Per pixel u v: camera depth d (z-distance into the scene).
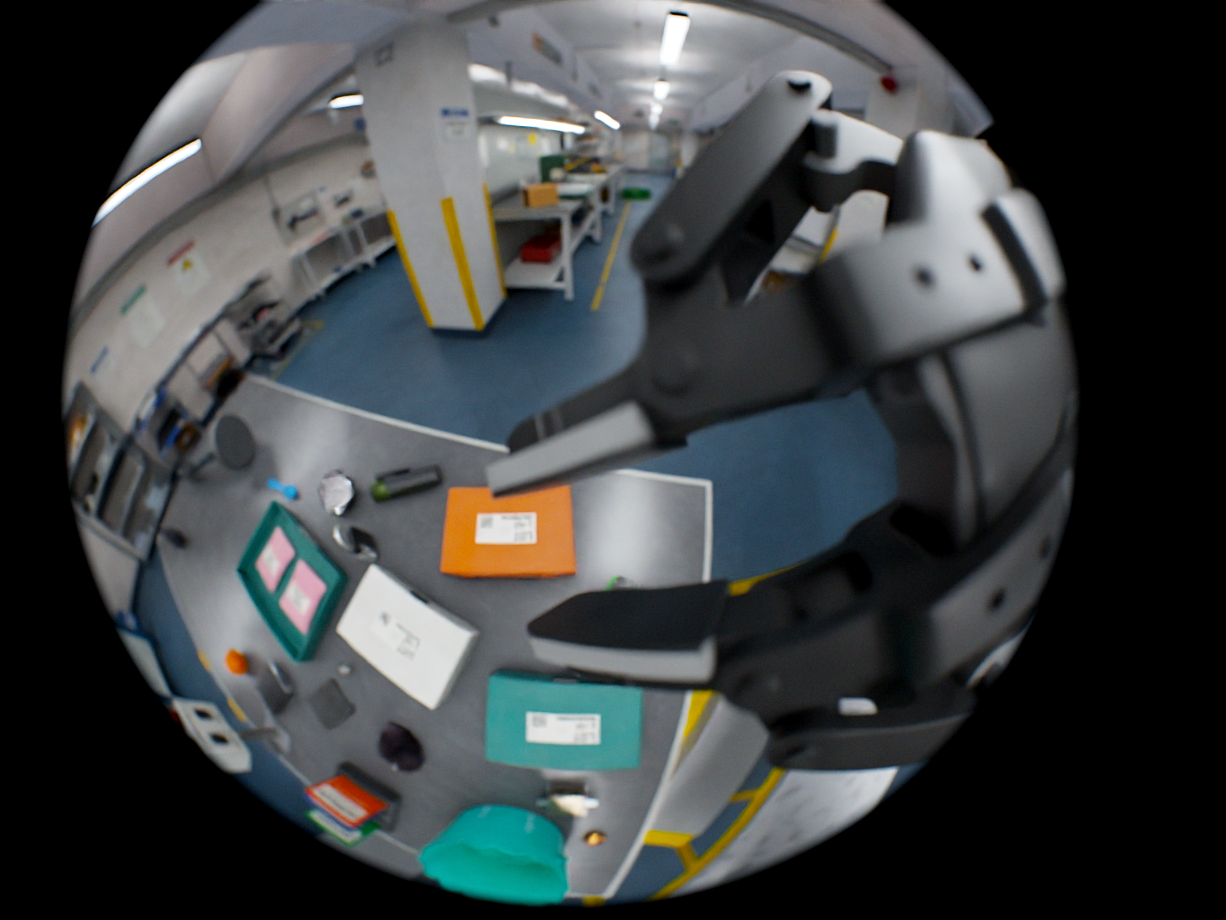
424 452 0.535
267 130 0.783
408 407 1.720
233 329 1.932
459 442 0.550
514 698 0.234
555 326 2.208
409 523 0.438
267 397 0.666
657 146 9.929
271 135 0.870
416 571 0.383
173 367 1.123
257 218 1.761
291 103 0.658
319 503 0.447
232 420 0.456
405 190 1.258
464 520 0.399
